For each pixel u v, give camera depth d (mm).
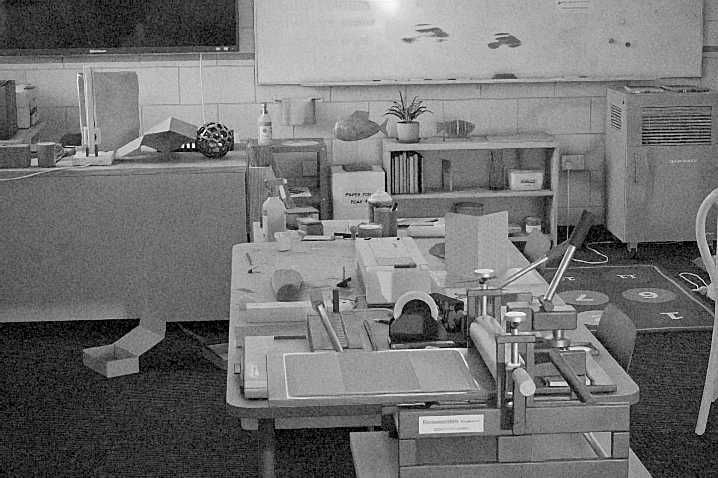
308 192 7934
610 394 3290
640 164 7782
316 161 8157
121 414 5432
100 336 6511
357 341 3362
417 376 2726
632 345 3534
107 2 7874
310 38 8048
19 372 5977
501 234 4467
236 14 7935
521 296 3726
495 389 2652
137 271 6407
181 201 6365
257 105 8107
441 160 8226
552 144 7977
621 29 8161
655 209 7832
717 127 7775
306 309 3953
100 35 7903
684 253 8074
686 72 8231
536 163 8267
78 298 6410
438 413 2599
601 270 7643
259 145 7055
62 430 5260
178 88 8060
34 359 6162
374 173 7923
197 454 5000
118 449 5057
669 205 7833
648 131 7754
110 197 6340
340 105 8140
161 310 6446
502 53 8138
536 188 8105
